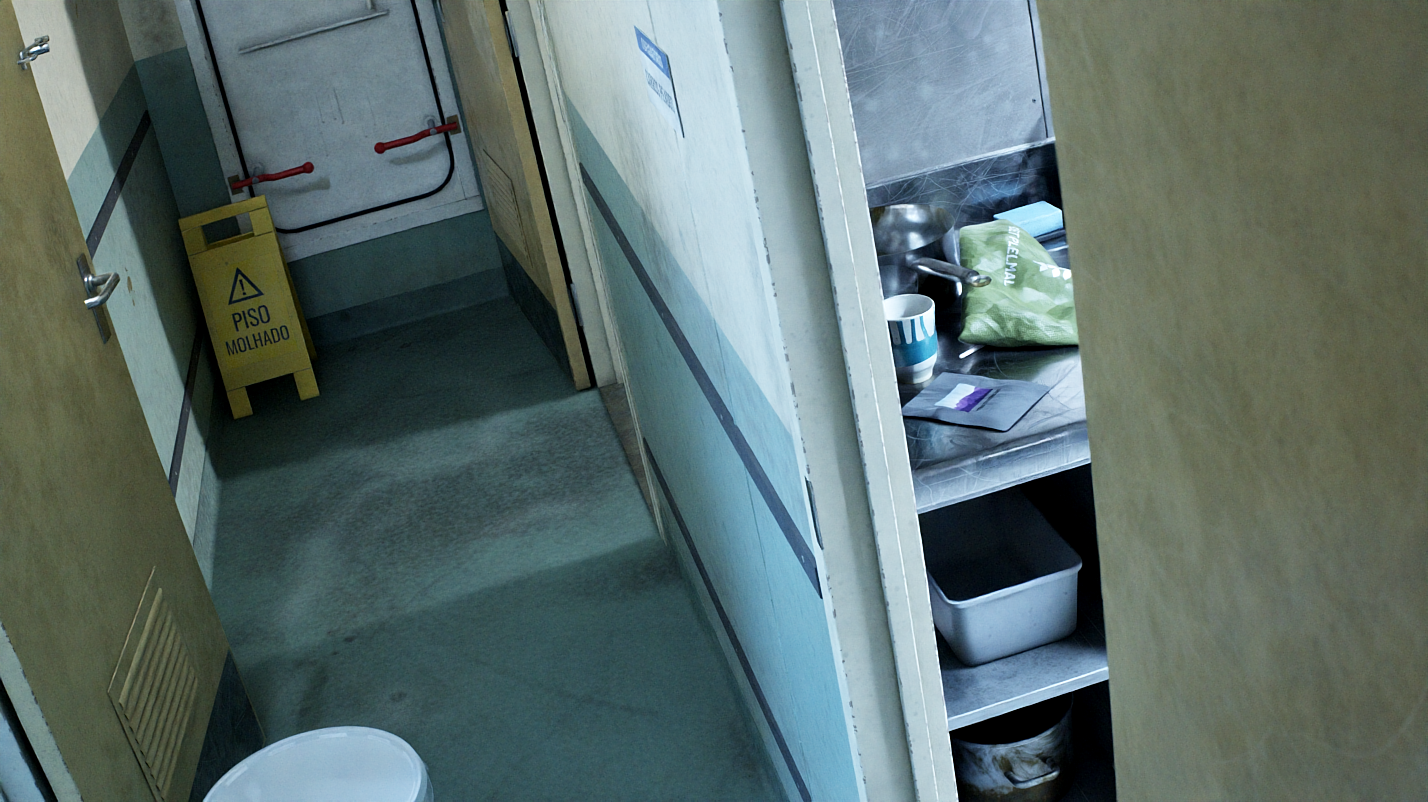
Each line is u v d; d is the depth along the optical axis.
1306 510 0.416
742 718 3.060
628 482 4.023
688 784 2.927
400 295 5.282
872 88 2.503
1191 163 0.447
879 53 2.483
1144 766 0.651
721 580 2.807
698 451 2.626
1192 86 0.431
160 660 2.762
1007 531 2.472
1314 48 0.346
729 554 2.587
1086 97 0.534
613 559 3.704
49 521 2.415
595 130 2.871
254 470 4.523
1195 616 0.539
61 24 3.848
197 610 3.048
